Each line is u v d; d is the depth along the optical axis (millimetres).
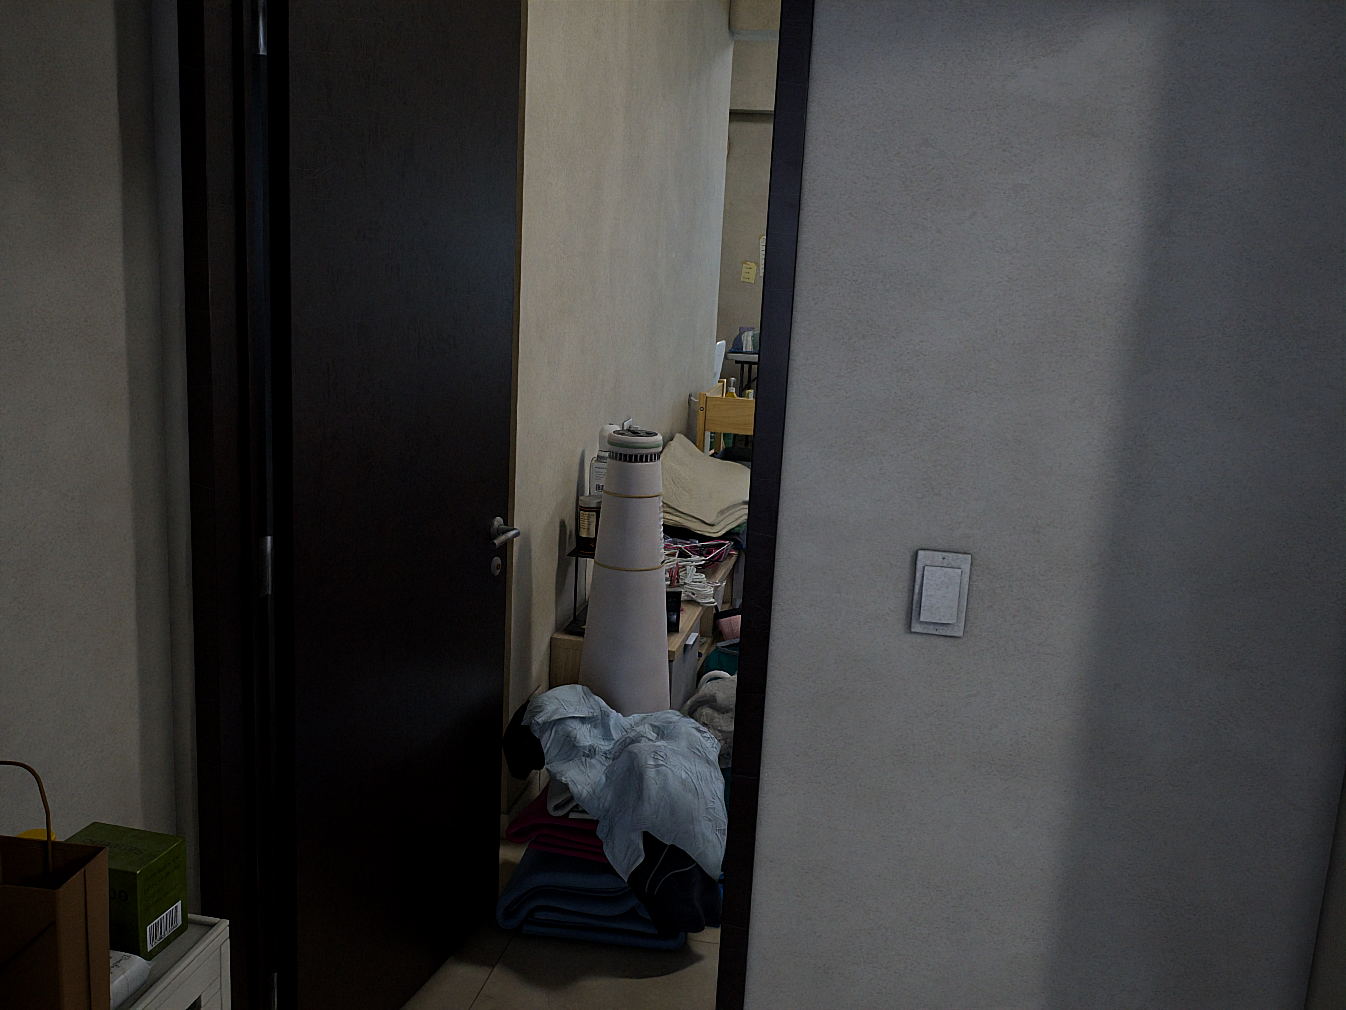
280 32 2028
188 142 1921
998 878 1919
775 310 1809
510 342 2886
